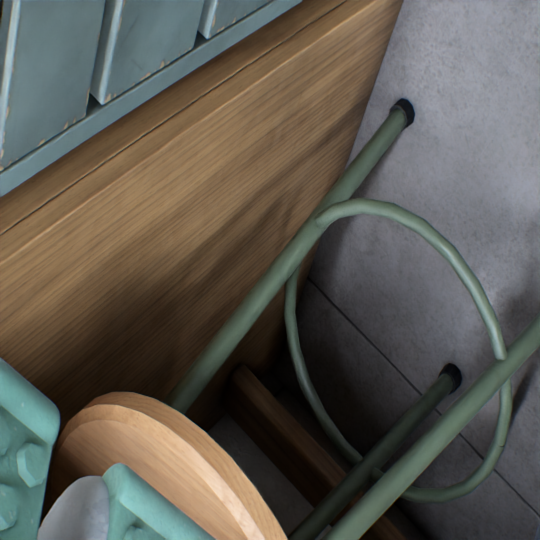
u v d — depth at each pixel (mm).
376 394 1591
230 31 980
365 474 1294
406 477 1019
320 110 1292
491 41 1277
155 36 876
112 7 818
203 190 1133
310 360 1652
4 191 809
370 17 1270
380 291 1519
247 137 1156
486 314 1116
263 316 1519
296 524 1578
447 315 1459
